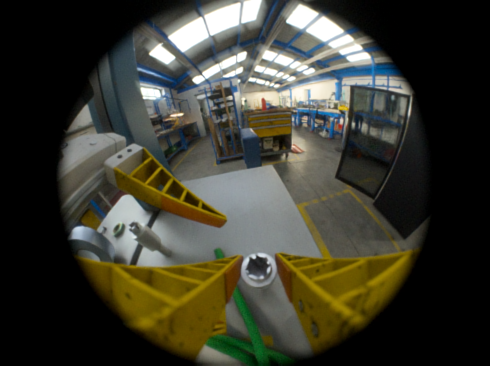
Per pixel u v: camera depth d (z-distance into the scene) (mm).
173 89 3607
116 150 56
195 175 2043
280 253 74
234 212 188
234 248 136
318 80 4946
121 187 55
